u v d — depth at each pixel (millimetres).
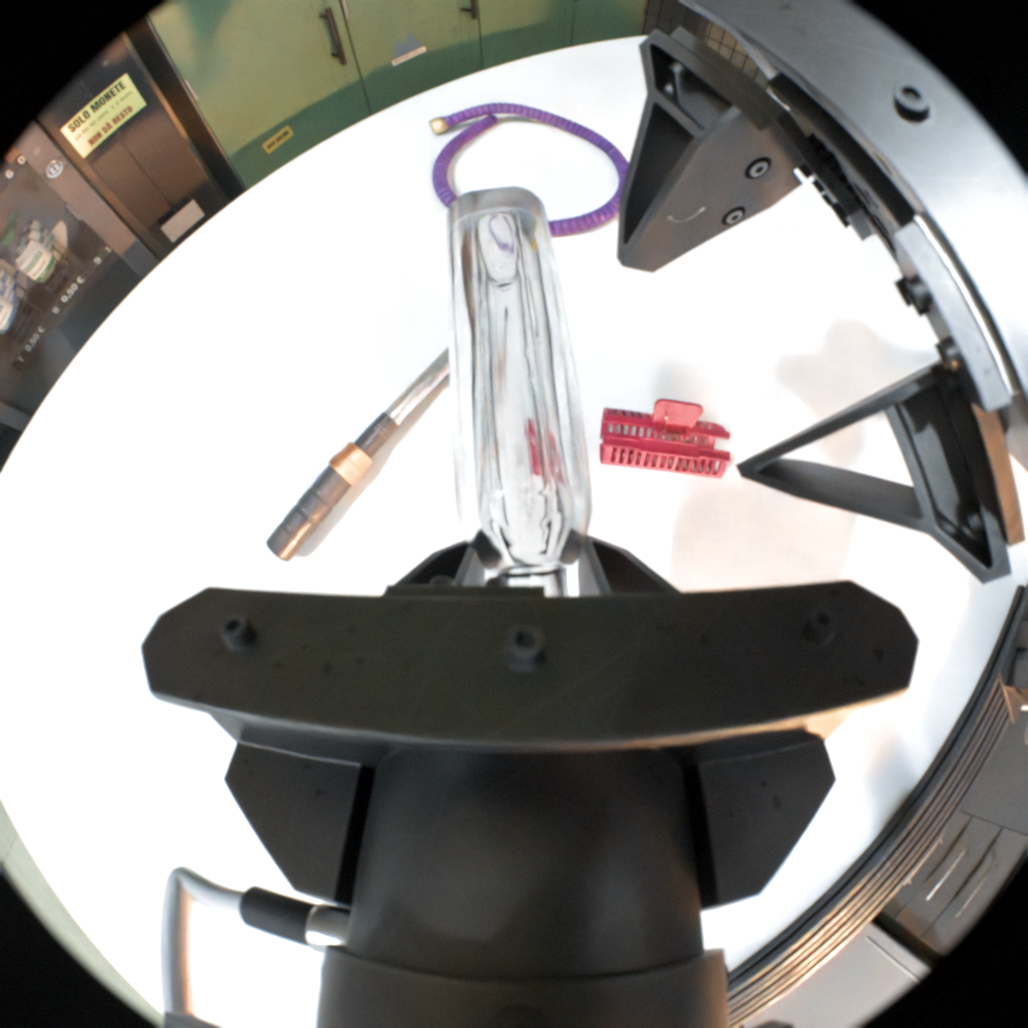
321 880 51
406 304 392
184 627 54
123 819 302
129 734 322
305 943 50
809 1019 425
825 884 281
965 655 317
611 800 51
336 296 397
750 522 351
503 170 427
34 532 363
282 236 418
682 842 51
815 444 362
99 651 338
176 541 357
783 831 53
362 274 401
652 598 56
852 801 299
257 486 364
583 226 393
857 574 340
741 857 51
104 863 285
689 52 54
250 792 63
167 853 297
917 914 503
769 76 61
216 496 364
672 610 54
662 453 331
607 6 613
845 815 296
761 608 53
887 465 358
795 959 237
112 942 251
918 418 61
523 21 590
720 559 346
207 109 411
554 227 390
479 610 56
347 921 54
